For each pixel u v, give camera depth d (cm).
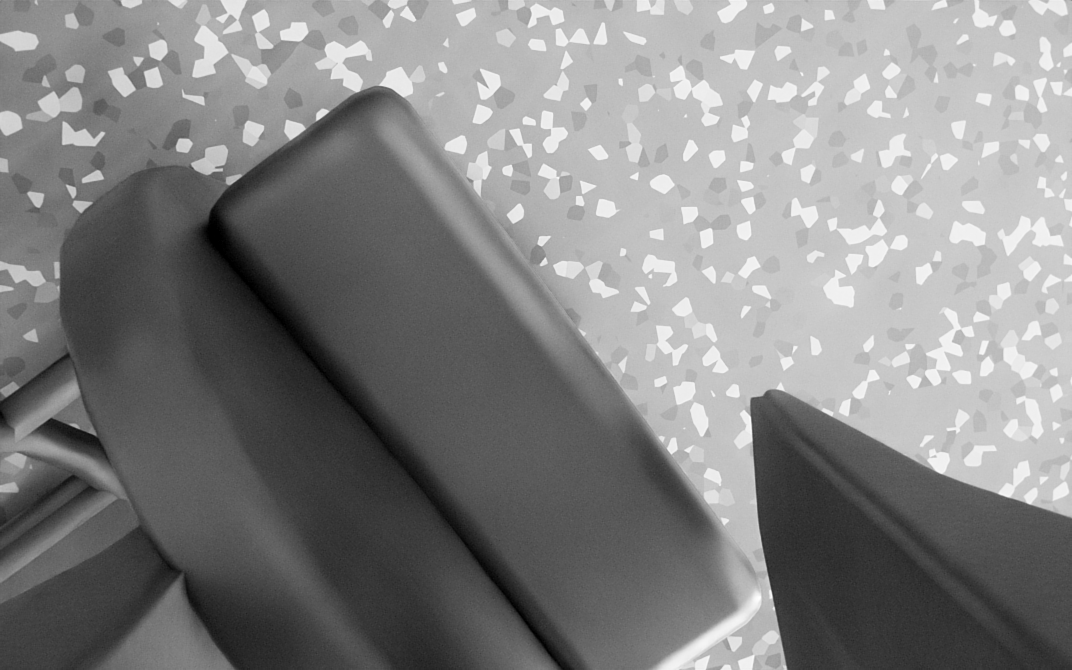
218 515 7.3
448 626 8.7
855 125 14.4
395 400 9.8
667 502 10.2
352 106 9.3
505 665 9.3
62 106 12.8
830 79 14.3
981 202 14.9
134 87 12.9
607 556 10.3
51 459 11.7
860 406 15.0
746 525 15.0
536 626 10.4
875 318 14.9
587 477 10.1
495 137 13.6
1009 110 14.7
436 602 8.8
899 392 15.1
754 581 10.6
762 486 10.2
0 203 12.8
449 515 10.1
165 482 7.4
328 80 13.2
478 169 13.7
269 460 7.7
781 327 14.6
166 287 8.1
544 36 13.6
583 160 13.9
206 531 7.4
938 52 14.4
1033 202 15.0
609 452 10.0
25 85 12.7
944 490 7.4
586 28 13.6
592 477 10.1
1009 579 6.0
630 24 13.7
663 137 14.0
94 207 9.4
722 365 14.6
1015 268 15.1
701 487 14.8
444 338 9.7
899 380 15.0
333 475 8.5
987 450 15.4
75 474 12.1
